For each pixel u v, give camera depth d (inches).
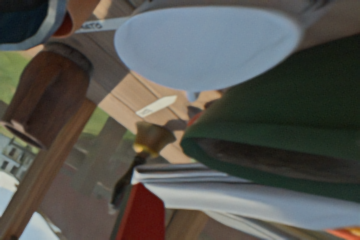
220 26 7.89
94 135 177.72
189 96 8.85
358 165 8.10
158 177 17.04
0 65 141.77
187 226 30.35
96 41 13.63
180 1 5.93
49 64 14.77
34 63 15.93
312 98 7.90
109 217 159.31
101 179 53.95
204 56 8.21
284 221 16.84
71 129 23.13
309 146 7.31
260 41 7.14
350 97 7.74
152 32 8.75
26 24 5.07
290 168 9.32
